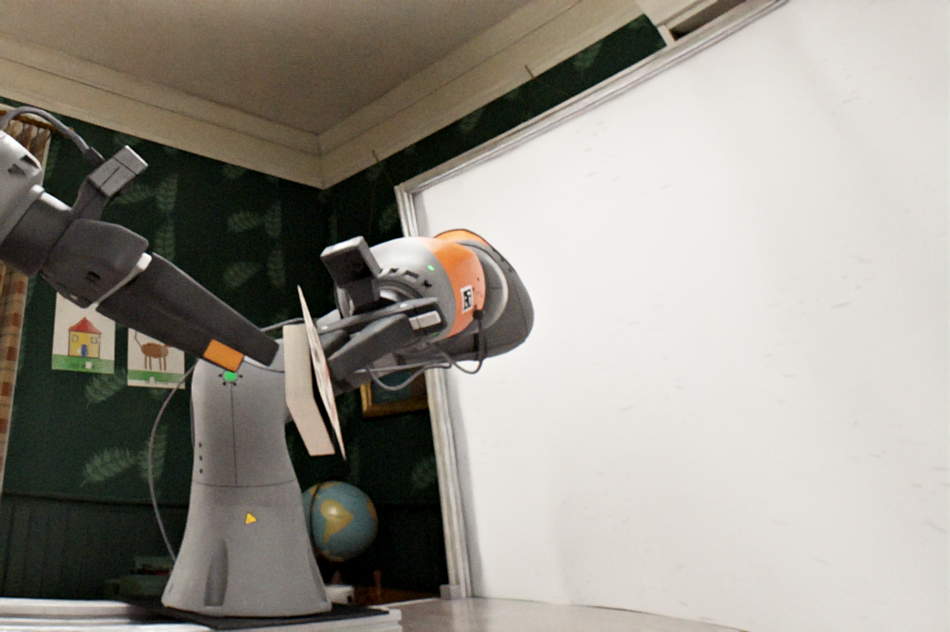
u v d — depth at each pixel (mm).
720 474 825
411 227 1613
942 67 786
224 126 3005
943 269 709
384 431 2163
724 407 867
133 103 2851
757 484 778
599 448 1008
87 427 1924
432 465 1931
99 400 1997
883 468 679
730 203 1001
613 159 1248
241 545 797
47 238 428
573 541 954
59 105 2645
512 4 2368
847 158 861
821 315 808
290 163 3064
